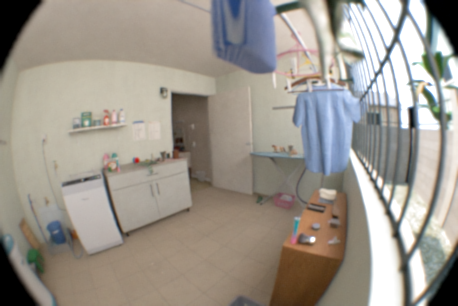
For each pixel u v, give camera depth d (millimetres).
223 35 217
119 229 1662
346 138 1003
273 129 2627
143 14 875
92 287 597
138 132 2107
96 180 1174
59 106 1034
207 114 3351
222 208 2469
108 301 547
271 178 2797
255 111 2792
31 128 667
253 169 3021
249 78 2740
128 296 697
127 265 1066
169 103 2487
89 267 817
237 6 195
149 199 1799
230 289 956
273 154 2367
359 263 229
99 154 1635
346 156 1024
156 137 2365
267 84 2538
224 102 2976
